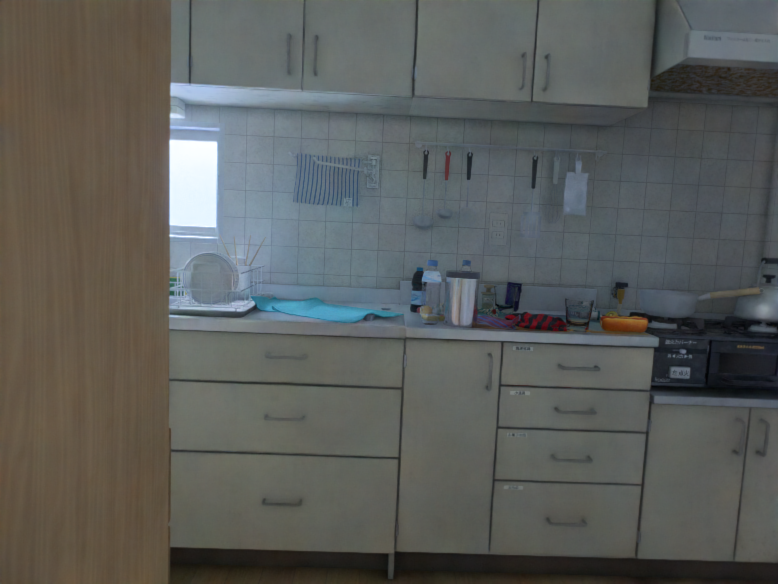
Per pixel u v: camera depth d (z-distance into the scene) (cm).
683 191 248.1
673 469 200.7
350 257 247.5
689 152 246.4
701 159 246.9
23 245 45.8
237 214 244.4
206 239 245.2
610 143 245.2
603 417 198.1
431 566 210.0
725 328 223.8
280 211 244.7
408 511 199.8
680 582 210.1
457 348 194.3
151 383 73.7
